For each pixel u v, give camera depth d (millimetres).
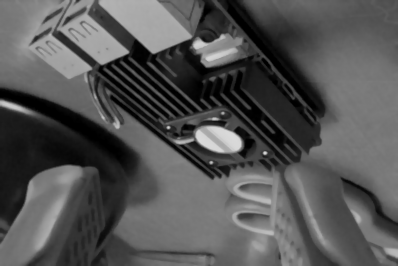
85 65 144
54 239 77
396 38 134
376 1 125
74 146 213
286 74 156
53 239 77
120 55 135
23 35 178
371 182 207
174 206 291
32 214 83
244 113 146
